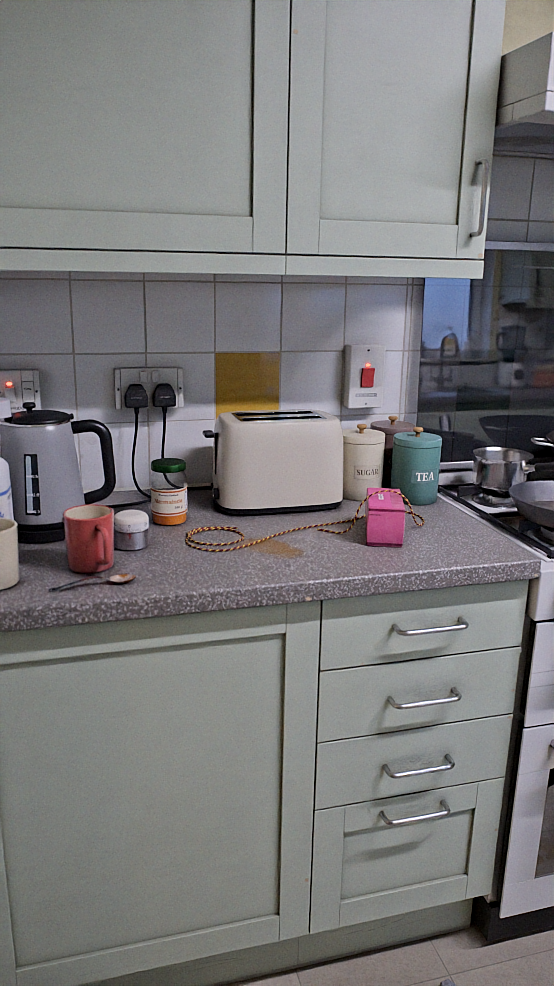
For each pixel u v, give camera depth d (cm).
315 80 128.5
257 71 125.7
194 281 162.6
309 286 169.5
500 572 131.8
